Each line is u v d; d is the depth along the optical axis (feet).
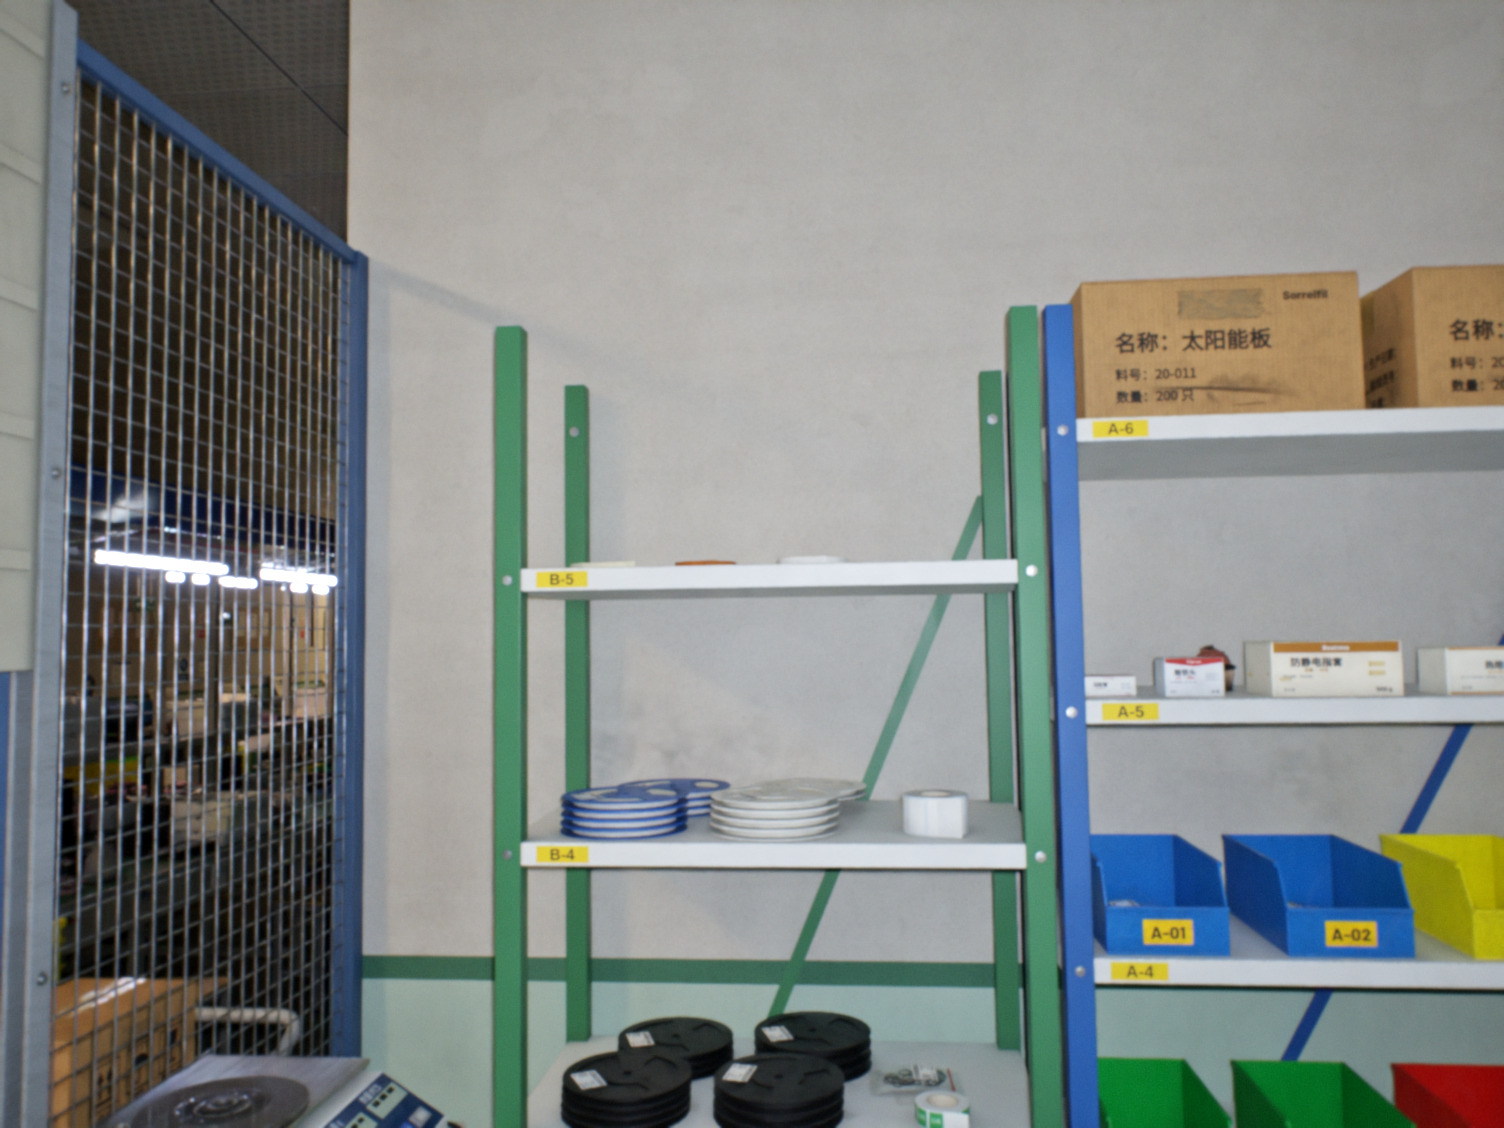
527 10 6.572
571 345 6.417
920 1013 6.002
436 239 6.533
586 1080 5.060
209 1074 4.522
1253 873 5.039
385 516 6.453
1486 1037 5.738
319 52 10.336
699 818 5.497
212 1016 6.284
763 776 6.160
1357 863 5.093
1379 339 5.203
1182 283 5.016
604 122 6.485
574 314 6.427
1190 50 6.202
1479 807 5.813
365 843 6.340
